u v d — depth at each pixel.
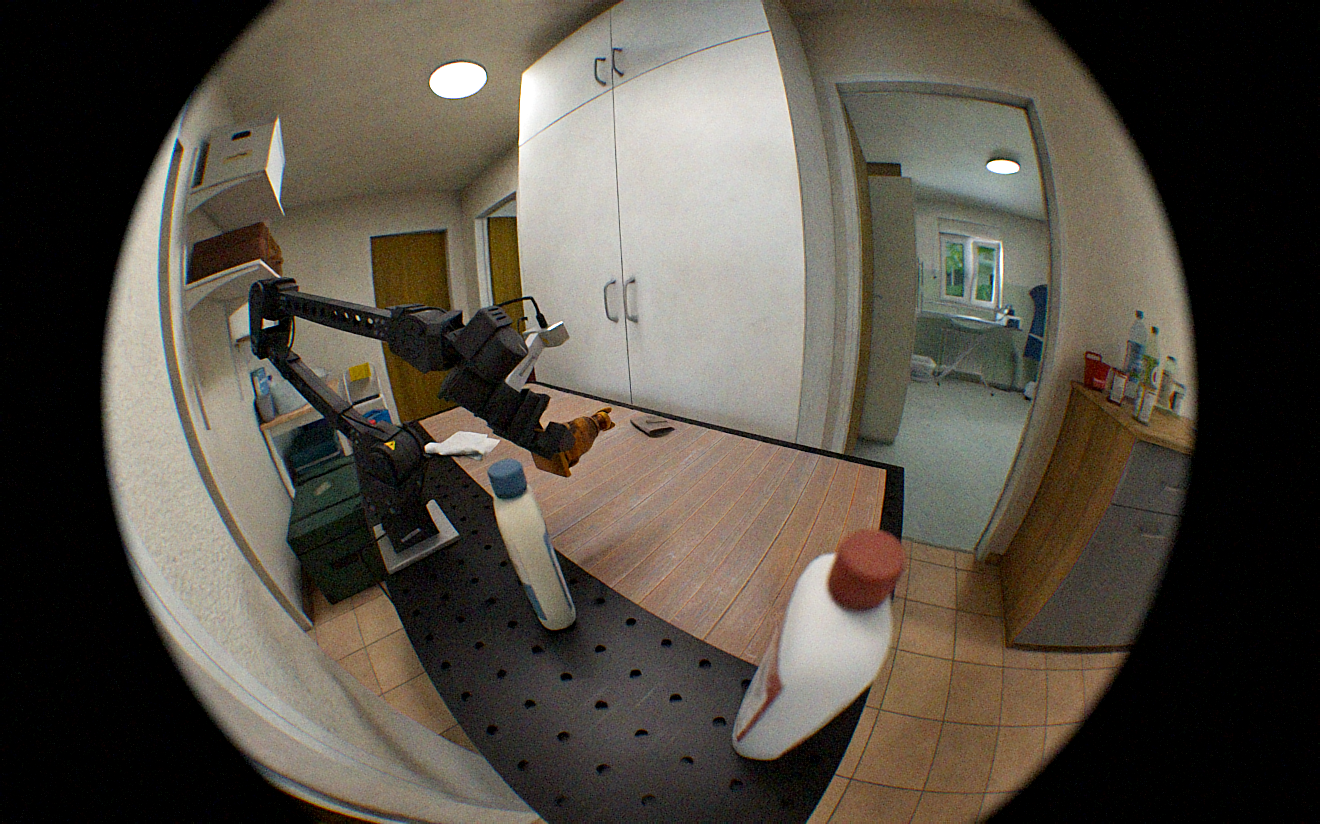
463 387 0.340
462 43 0.717
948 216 2.676
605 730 0.194
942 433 2.002
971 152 1.266
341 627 0.708
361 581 0.924
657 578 0.394
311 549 0.751
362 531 0.953
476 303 3.009
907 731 0.372
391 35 0.461
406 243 2.529
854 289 1.038
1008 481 0.793
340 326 0.313
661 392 1.048
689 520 0.506
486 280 2.919
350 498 1.006
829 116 0.833
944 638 0.616
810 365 0.818
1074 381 0.476
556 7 0.648
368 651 0.662
